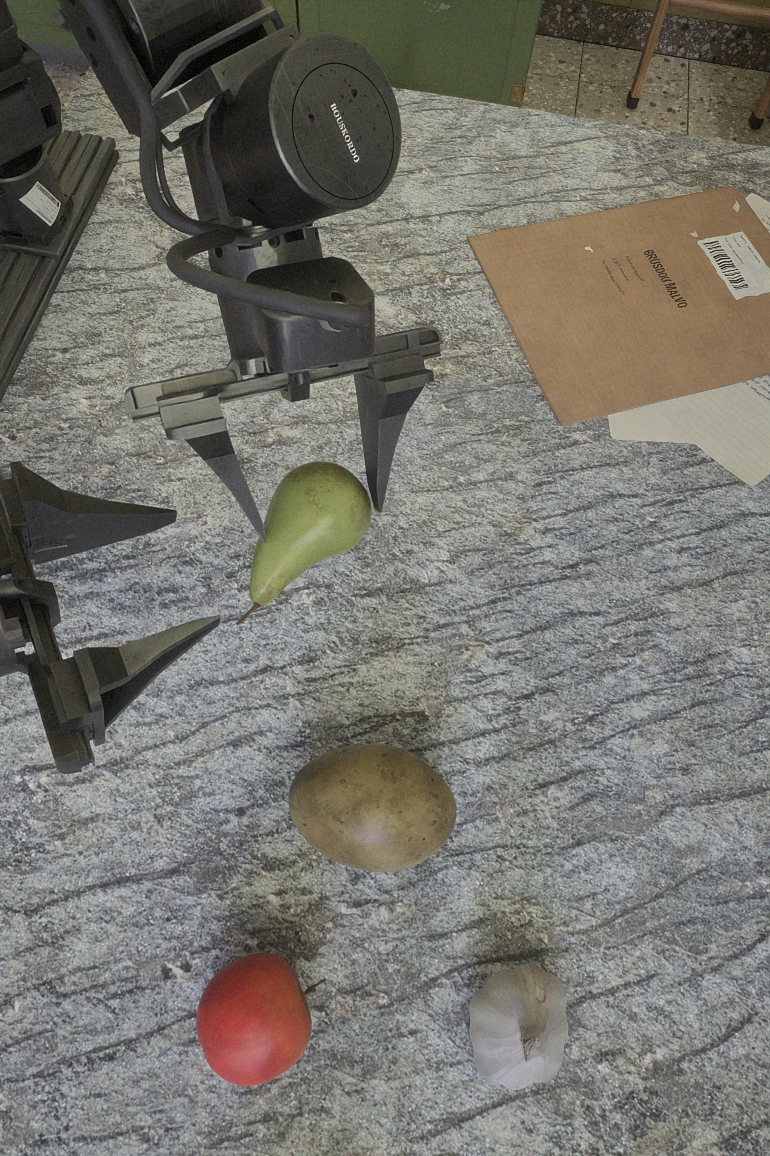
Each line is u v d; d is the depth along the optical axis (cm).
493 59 175.7
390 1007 43.9
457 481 59.2
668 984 45.2
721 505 59.5
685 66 215.4
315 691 51.6
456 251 69.6
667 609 55.5
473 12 167.8
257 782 48.9
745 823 49.3
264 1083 42.1
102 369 62.0
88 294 65.3
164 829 47.4
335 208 31.3
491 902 46.6
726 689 53.1
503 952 45.4
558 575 56.2
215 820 47.8
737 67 216.5
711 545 58.0
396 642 53.4
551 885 47.2
